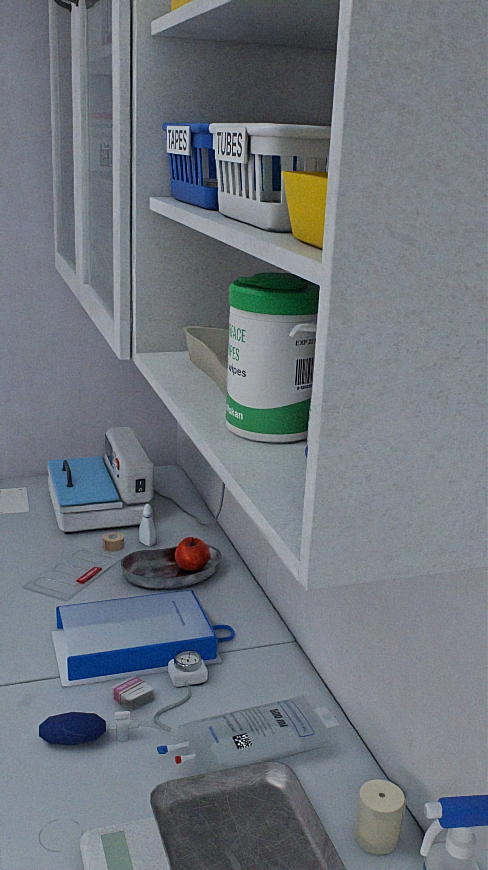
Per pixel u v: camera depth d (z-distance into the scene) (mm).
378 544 658
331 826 1134
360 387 604
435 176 566
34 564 1779
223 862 1007
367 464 629
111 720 1320
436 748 1081
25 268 2088
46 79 1956
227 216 928
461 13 533
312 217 691
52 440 2264
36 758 1231
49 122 1990
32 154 2003
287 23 923
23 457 2254
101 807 1147
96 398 2263
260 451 886
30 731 1286
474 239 592
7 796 1157
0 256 2059
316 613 1448
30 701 1354
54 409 2236
